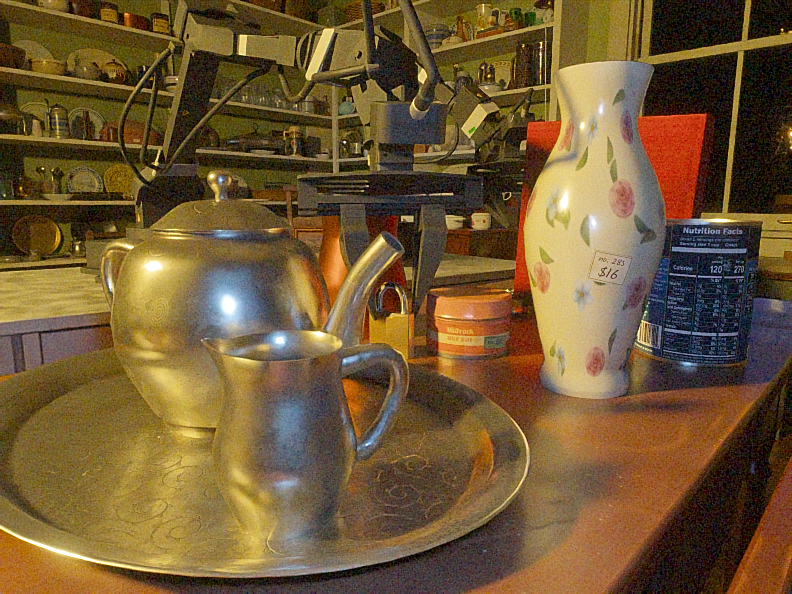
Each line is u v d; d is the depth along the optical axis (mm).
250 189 3616
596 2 2713
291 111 3439
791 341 512
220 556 196
